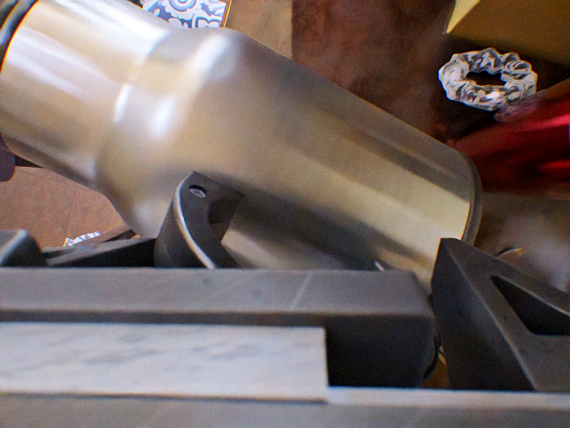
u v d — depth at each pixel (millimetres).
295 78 112
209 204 89
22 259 52
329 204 104
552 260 375
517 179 271
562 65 365
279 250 109
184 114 97
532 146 239
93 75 100
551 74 362
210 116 98
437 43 363
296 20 366
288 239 107
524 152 248
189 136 97
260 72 106
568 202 370
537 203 372
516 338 64
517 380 61
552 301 72
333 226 106
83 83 100
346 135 108
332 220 105
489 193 373
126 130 101
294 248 108
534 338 64
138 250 89
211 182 99
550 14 295
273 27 368
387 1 362
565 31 311
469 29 349
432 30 363
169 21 649
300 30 367
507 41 351
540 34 325
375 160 109
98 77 101
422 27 363
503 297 74
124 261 82
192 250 74
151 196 103
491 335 69
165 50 105
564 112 212
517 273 81
